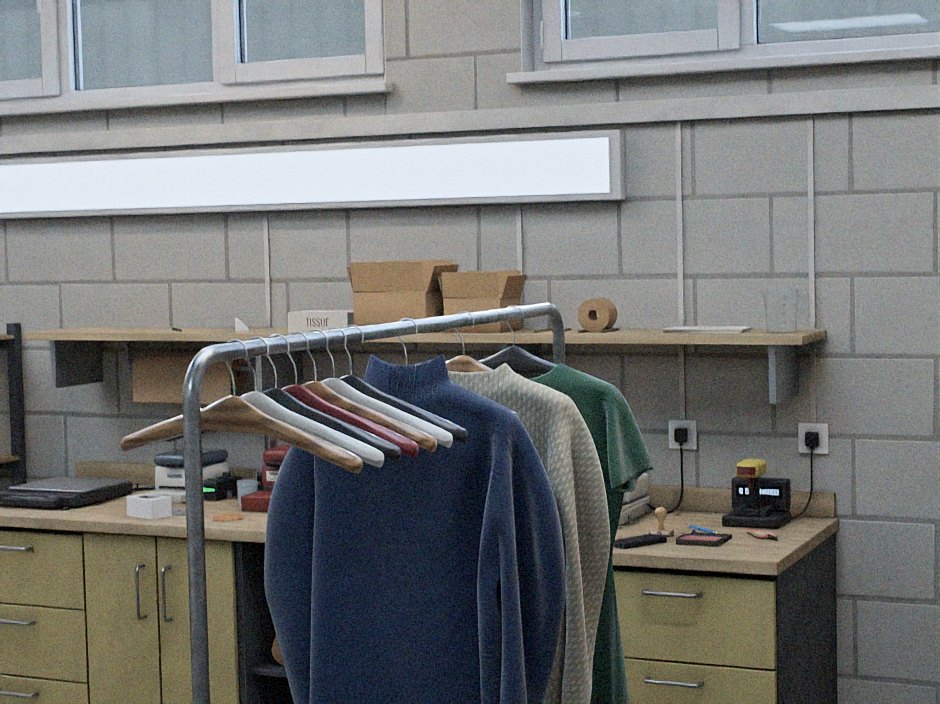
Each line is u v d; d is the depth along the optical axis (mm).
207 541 4877
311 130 5368
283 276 5482
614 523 3418
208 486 5341
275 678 5025
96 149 5721
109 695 5058
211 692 4906
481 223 5181
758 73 4797
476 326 4959
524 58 5105
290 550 3128
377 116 5268
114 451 5806
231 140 5492
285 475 3136
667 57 4990
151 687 4993
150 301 5703
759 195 4820
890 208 4669
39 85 5908
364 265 5068
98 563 5042
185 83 5690
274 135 5425
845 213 4721
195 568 2432
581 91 5018
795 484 4831
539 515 2948
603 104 4960
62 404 5883
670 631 4313
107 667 5054
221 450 5487
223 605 4869
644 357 4994
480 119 5125
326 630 3082
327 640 3081
